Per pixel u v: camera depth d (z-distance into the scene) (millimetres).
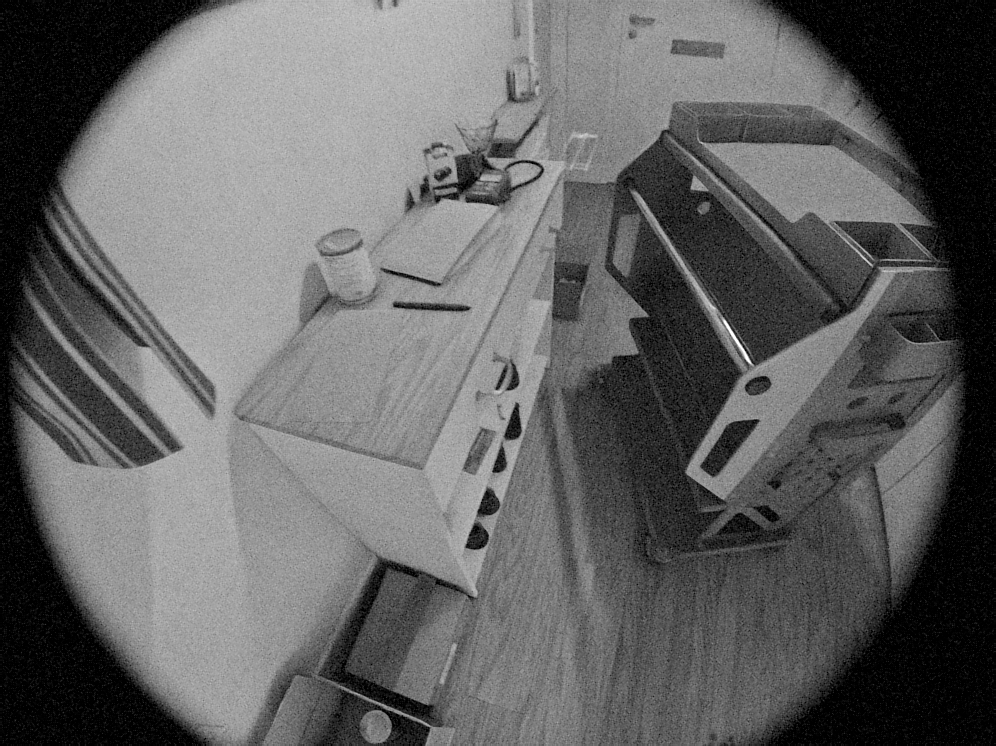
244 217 551
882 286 403
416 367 606
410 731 918
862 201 604
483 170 980
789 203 603
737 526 1082
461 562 888
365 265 688
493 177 936
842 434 658
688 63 2115
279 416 565
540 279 1372
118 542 443
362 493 687
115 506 437
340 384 593
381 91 776
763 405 569
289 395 590
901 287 404
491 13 1179
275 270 628
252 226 568
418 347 635
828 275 465
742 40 1922
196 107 439
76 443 326
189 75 415
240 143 514
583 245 2293
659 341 1259
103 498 422
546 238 1024
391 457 509
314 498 835
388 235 878
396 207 926
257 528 686
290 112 580
